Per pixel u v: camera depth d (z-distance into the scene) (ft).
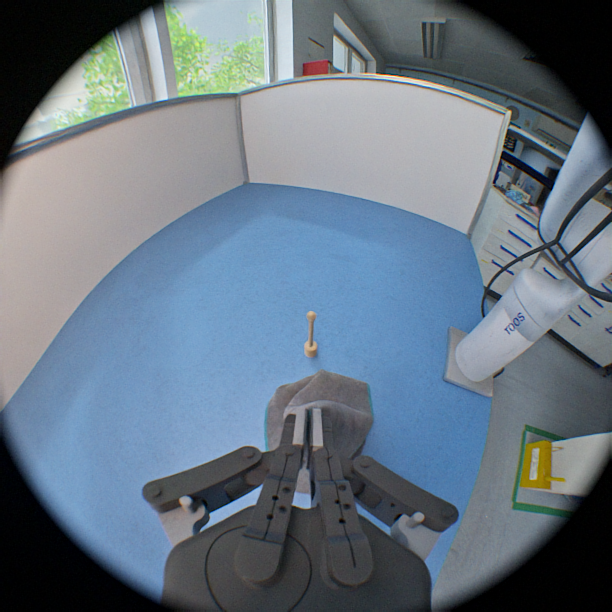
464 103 0.903
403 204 2.331
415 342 1.081
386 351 1.052
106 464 0.450
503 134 0.858
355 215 2.163
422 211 2.250
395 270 1.508
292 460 0.232
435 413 0.796
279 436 0.764
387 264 1.557
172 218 2.281
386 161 2.015
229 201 2.601
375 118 1.631
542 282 0.407
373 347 1.071
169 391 0.865
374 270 1.503
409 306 1.263
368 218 2.122
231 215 2.233
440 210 2.093
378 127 1.711
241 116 2.216
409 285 1.397
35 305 0.659
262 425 0.800
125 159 1.179
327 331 1.145
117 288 1.427
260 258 1.606
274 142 2.454
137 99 1.077
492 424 2.257
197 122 1.722
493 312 0.693
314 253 1.642
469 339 0.861
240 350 1.060
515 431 1.965
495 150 1.080
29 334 0.595
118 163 1.124
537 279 0.431
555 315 0.332
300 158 2.519
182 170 2.026
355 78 1.263
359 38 2.826
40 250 0.621
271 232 1.891
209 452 0.685
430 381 0.915
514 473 1.374
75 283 1.169
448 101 0.997
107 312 1.218
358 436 0.648
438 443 0.688
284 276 1.454
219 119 1.982
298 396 0.848
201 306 1.269
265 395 0.899
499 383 2.781
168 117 1.303
